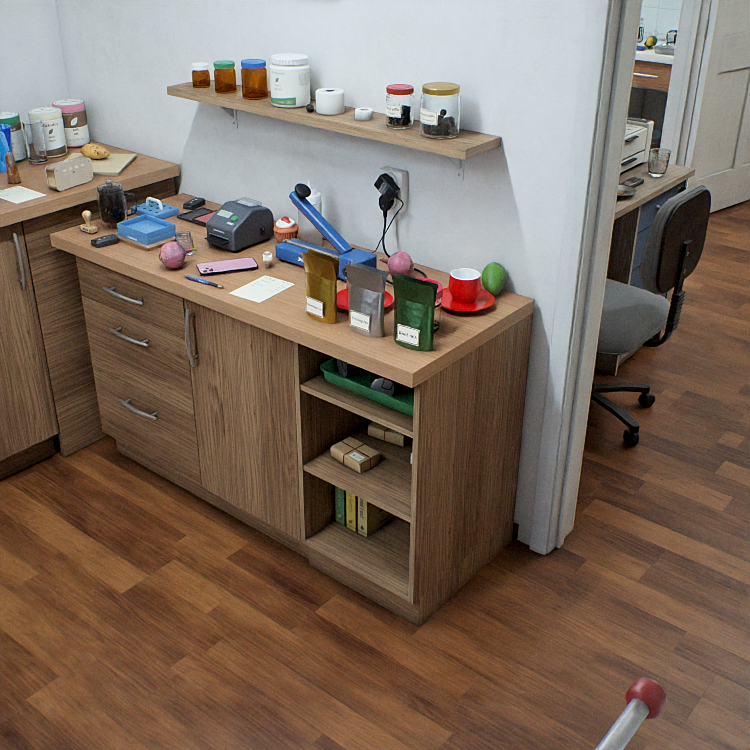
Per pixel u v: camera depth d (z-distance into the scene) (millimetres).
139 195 3150
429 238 2650
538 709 2293
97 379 3091
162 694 2329
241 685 2355
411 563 2412
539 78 2254
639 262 3612
